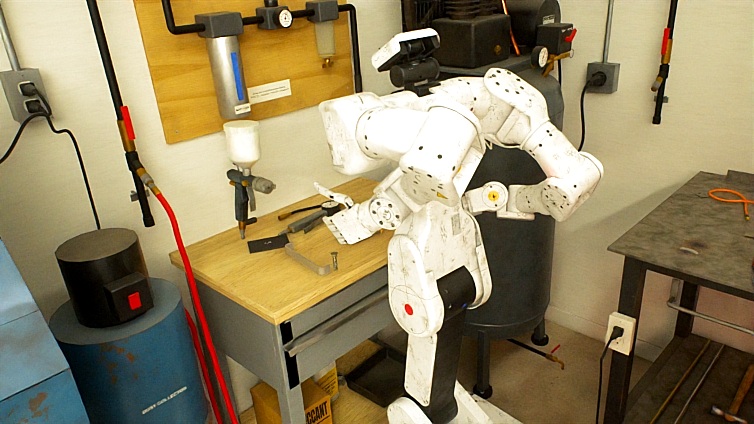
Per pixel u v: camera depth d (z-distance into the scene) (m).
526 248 2.190
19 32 1.346
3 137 1.376
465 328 2.369
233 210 1.893
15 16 1.333
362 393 2.164
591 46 2.284
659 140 2.233
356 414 2.095
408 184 1.130
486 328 2.326
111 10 1.476
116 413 1.357
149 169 1.653
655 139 2.242
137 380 1.338
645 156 2.291
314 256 1.694
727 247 1.623
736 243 1.641
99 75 1.495
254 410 1.984
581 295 2.722
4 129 1.374
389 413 1.658
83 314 1.316
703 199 1.921
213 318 1.773
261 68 1.814
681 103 2.134
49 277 1.533
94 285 1.280
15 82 1.321
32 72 1.340
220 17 1.570
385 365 2.327
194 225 1.804
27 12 1.348
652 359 2.576
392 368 2.308
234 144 1.570
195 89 1.673
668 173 2.254
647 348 2.573
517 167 2.035
